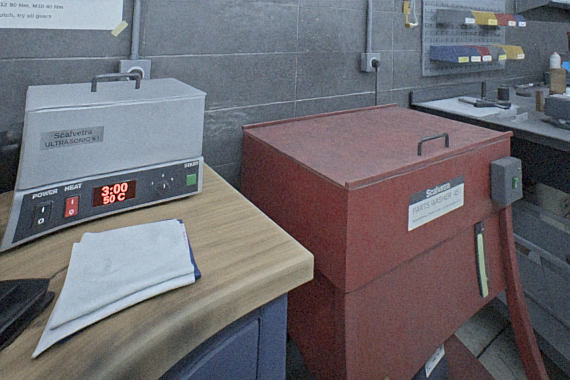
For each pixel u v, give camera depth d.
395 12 1.848
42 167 0.629
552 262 1.510
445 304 1.054
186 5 1.225
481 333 1.644
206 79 1.258
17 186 0.620
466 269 1.127
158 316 0.487
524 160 1.923
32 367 0.464
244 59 1.344
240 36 1.337
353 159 0.993
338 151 1.050
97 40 1.070
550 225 1.826
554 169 1.820
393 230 0.898
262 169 1.108
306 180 0.936
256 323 0.583
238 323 0.565
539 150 1.871
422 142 1.047
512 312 1.240
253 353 0.577
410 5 1.919
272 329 0.595
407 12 1.785
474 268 1.151
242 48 1.341
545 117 1.649
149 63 1.109
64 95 0.736
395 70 1.833
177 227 0.662
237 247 0.624
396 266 0.946
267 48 1.403
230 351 0.556
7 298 0.524
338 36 1.619
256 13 1.379
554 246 1.821
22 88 0.963
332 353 0.868
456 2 2.146
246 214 0.735
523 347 1.233
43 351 0.475
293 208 0.972
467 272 1.128
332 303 0.873
